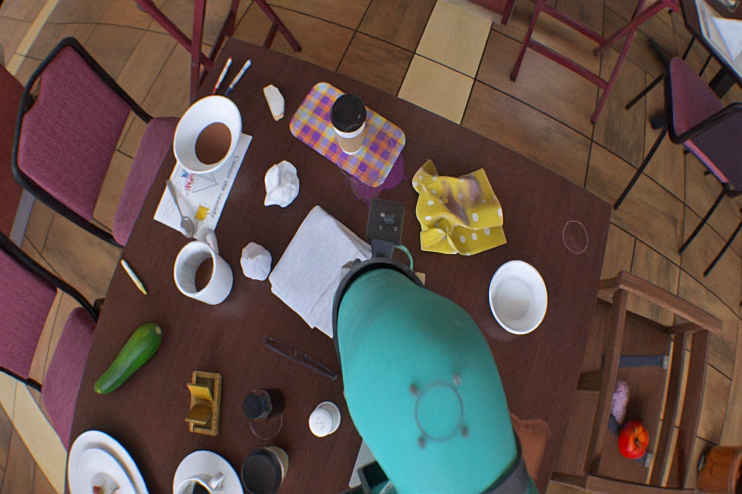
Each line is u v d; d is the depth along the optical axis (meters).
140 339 0.620
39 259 1.484
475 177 0.737
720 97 1.344
